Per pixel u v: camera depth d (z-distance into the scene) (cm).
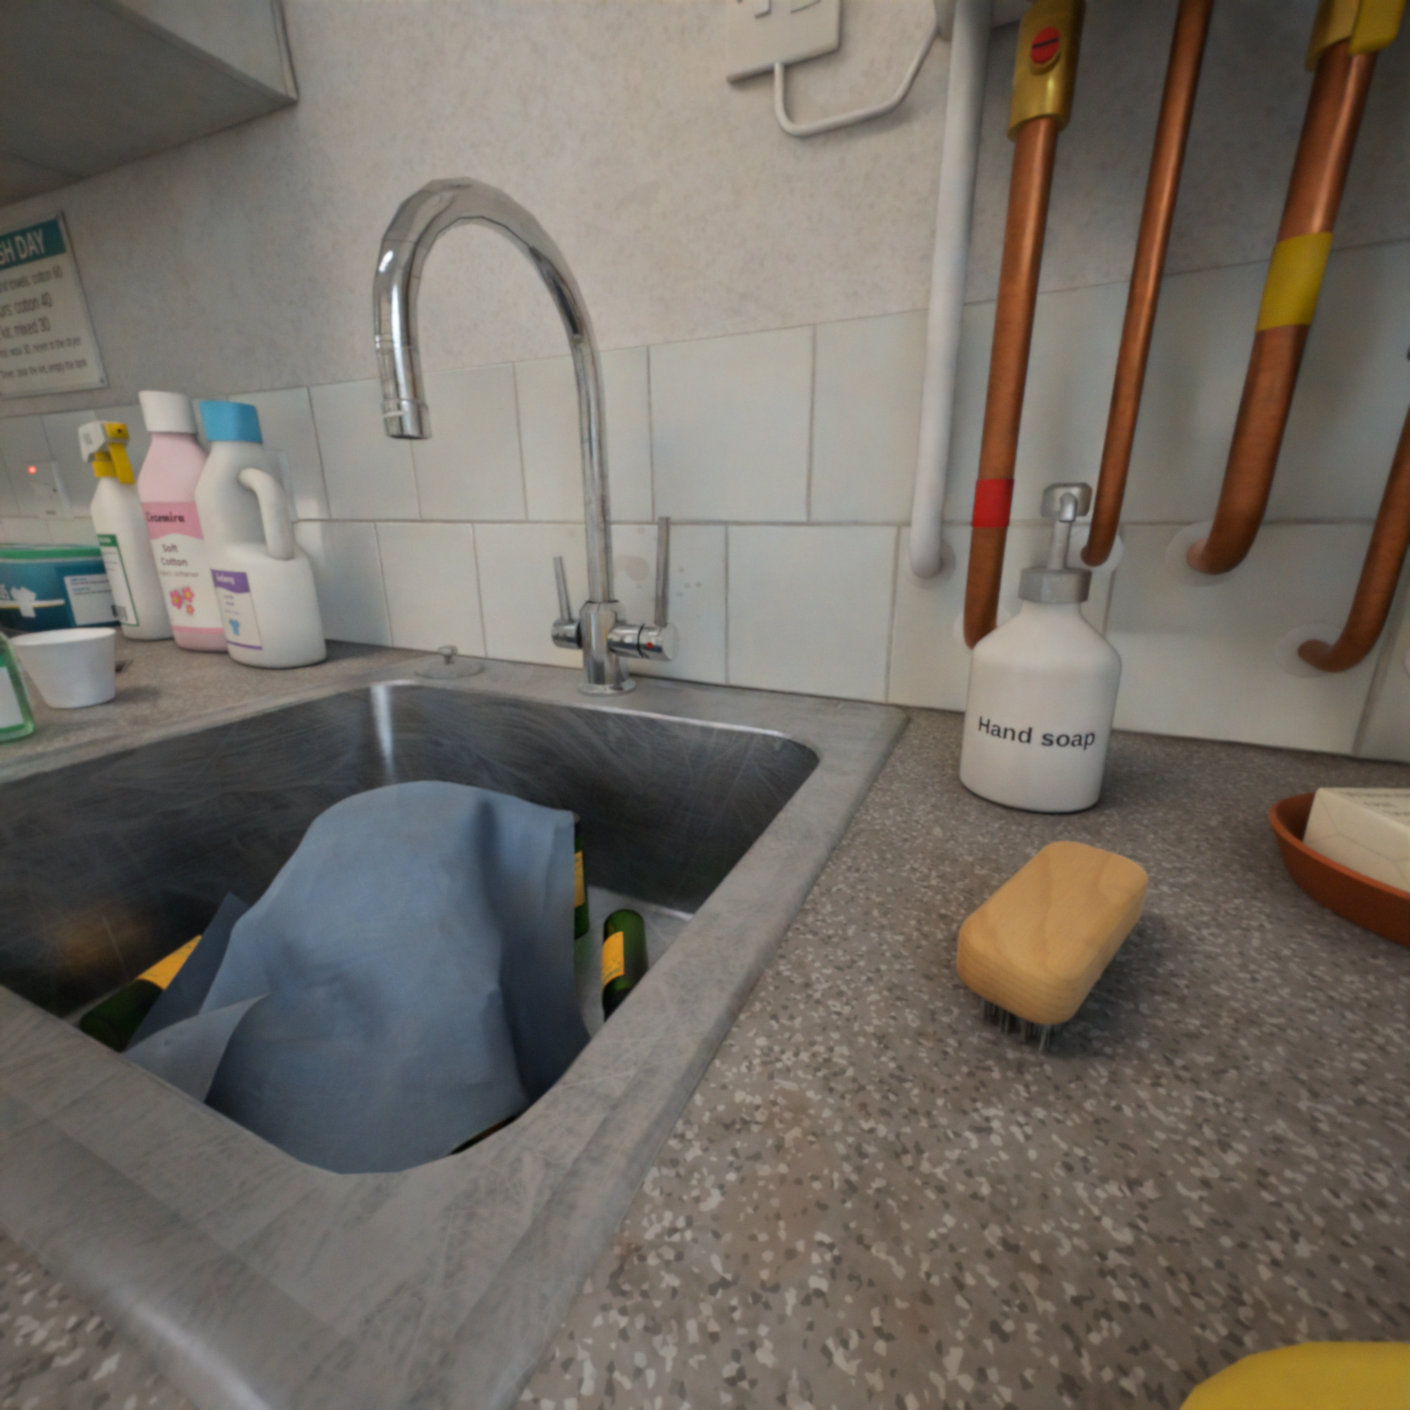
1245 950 25.9
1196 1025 22.2
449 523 73.2
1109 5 41.3
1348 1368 7.2
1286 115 39.3
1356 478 41.1
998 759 37.3
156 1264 15.3
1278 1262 15.5
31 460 106.7
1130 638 48.2
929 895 29.4
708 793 53.5
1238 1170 17.5
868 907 28.6
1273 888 29.9
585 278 60.1
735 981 23.7
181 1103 19.5
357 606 83.2
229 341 82.0
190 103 68.7
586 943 53.4
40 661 56.2
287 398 79.0
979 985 21.1
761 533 58.1
